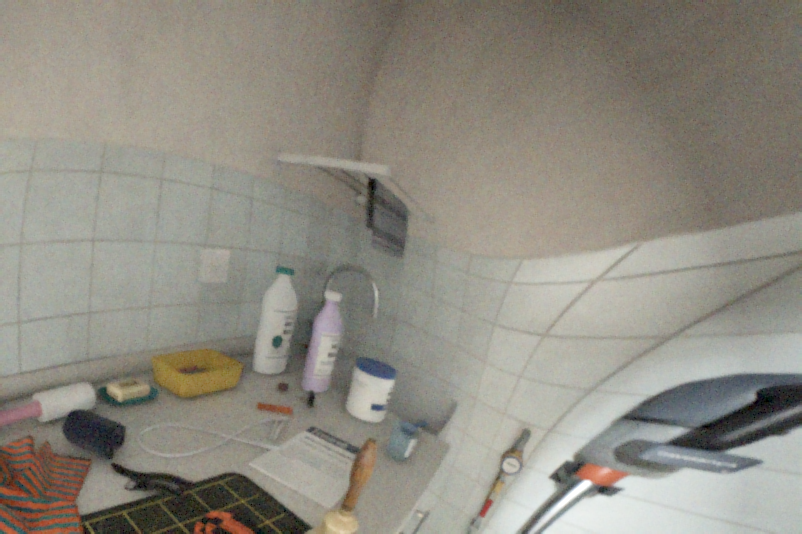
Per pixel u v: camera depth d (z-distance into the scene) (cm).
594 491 82.4
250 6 65.1
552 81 82.5
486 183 89.7
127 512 49.2
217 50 63.9
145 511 49.7
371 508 53.1
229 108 73.7
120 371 88.6
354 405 81.7
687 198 75.0
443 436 102.1
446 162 95.1
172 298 91.0
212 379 83.7
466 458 117.6
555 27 82.7
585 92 80.2
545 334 87.2
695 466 68.4
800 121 71.2
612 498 86.8
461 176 93.3
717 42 74.2
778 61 72.0
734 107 73.2
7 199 56.9
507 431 100.4
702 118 74.4
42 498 46.9
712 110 74.0
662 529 84.6
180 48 59.0
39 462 52.3
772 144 72.0
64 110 52.8
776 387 68.9
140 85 58.2
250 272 103.9
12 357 71.9
